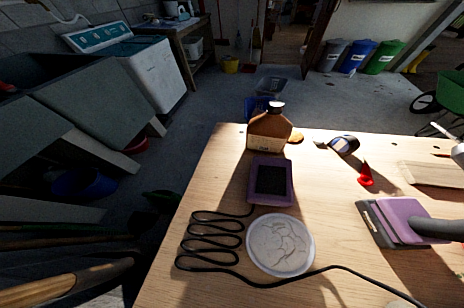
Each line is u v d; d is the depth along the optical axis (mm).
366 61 2772
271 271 235
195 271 255
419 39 2367
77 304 246
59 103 725
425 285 247
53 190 993
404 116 1900
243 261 268
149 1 1896
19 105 606
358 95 2244
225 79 2616
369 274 256
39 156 1066
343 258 271
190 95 2261
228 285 247
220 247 282
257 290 243
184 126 1787
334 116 1905
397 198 271
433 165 383
